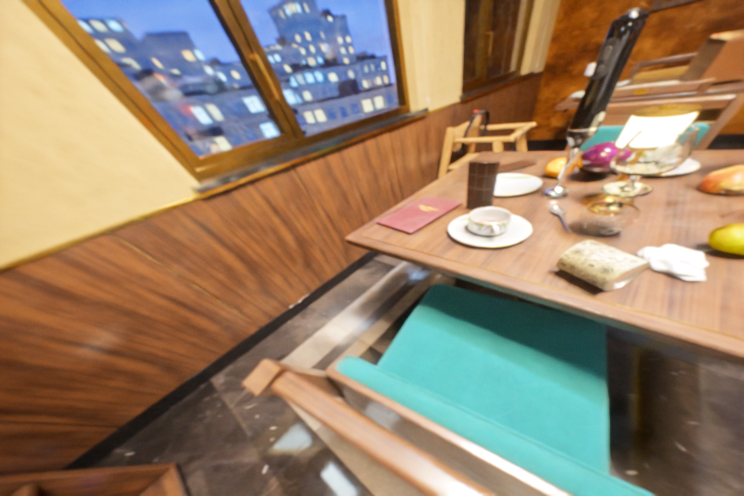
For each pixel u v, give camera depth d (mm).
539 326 604
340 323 1255
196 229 818
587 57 2190
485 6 1496
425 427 250
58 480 565
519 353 557
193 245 833
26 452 748
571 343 557
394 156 1376
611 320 354
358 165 1210
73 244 628
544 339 574
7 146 511
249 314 1125
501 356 559
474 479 342
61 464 832
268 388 246
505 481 240
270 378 246
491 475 254
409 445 184
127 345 820
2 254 565
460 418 252
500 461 219
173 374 984
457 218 618
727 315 320
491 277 452
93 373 785
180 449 902
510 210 633
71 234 629
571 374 505
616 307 357
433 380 545
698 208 505
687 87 1006
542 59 2298
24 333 636
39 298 628
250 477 795
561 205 609
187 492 782
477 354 573
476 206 653
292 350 1172
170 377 980
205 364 1072
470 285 1307
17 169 531
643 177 648
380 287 1422
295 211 1064
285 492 748
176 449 904
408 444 185
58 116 539
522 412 466
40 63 497
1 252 563
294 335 1245
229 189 838
